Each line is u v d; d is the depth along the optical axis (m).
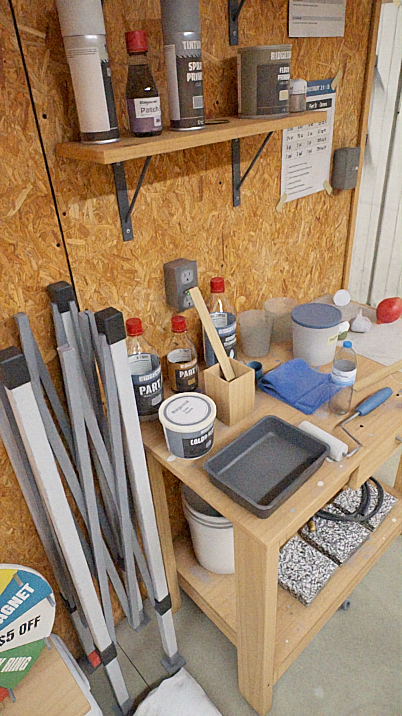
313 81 1.154
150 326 1.086
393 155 2.364
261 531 0.786
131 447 0.876
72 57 0.686
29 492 0.963
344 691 1.265
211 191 1.062
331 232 1.457
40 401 0.721
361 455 0.921
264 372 1.185
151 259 1.017
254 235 1.217
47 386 0.918
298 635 1.206
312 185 1.302
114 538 1.231
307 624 1.228
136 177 0.918
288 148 1.180
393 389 1.095
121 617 1.443
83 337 0.837
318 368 1.186
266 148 1.131
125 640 1.411
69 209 0.848
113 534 1.222
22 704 0.973
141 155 0.727
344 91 1.252
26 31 0.700
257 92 0.904
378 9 1.205
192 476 0.900
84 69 0.690
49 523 0.901
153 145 0.735
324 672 1.307
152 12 0.820
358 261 2.759
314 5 1.065
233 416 1.008
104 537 1.249
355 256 2.761
